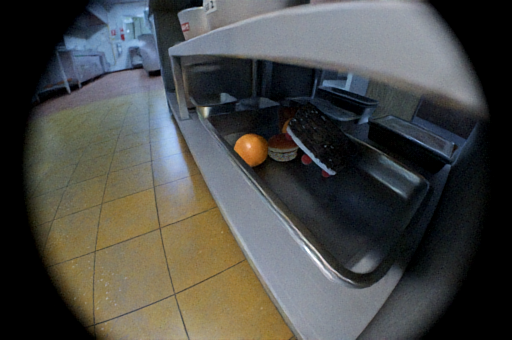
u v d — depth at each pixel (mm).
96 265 330
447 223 199
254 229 274
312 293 195
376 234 252
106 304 267
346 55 56
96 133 940
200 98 610
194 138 525
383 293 187
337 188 345
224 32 131
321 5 57
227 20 193
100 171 631
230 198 328
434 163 408
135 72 4650
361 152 393
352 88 1171
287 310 178
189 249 407
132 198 528
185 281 341
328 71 3448
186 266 370
